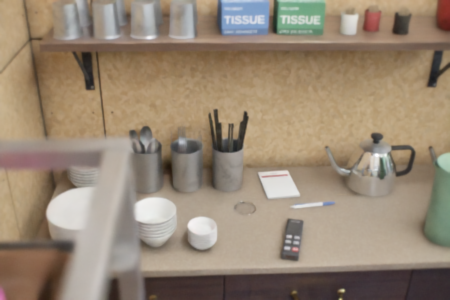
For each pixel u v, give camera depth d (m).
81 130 1.715
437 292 1.453
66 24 1.321
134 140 1.561
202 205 1.594
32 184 1.568
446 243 1.428
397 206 1.601
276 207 1.590
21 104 1.478
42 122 1.681
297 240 1.422
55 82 1.632
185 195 1.640
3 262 0.585
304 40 1.352
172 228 1.387
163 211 1.434
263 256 1.393
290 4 1.355
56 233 1.388
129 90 1.658
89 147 0.551
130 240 0.607
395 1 1.568
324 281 1.409
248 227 1.502
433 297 1.462
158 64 1.622
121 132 1.727
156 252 1.402
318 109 1.726
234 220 1.530
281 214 1.559
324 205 1.602
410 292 1.447
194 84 1.660
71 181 1.594
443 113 1.758
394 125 1.770
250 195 1.644
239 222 1.522
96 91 1.653
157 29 1.362
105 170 0.511
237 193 1.653
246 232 1.482
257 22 1.373
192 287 1.393
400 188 1.690
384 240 1.457
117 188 0.484
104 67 1.617
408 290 1.444
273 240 1.452
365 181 1.630
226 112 1.713
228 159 1.604
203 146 1.626
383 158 1.611
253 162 1.809
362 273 1.403
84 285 0.374
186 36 1.351
